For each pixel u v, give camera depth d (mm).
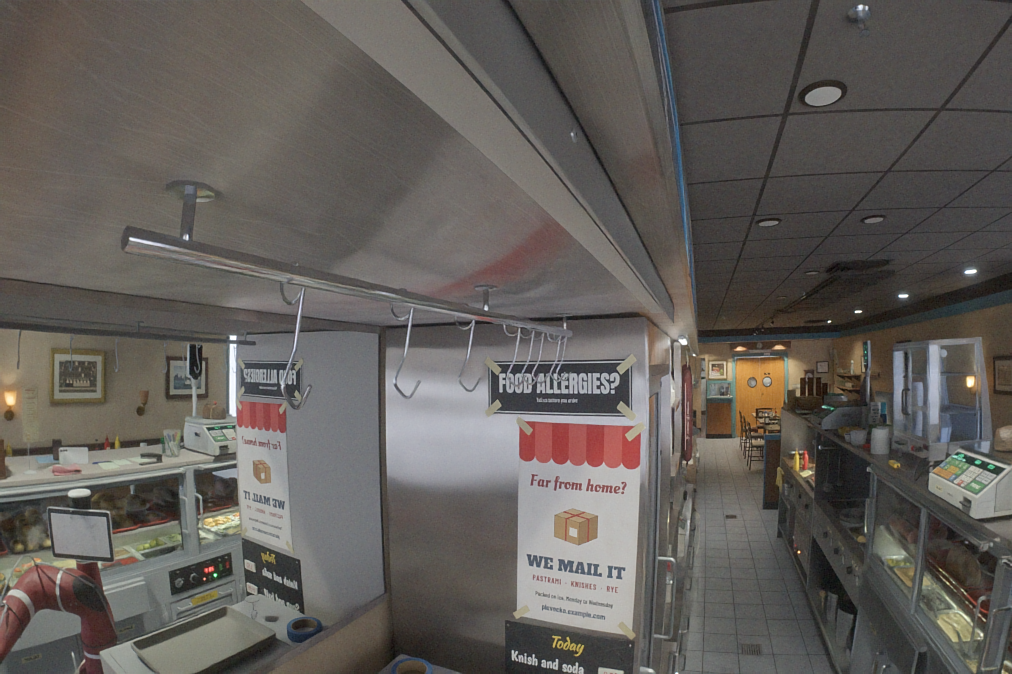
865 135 1459
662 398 1725
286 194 271
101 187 223
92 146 175
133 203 256
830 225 2604
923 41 895
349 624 1054
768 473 6062
